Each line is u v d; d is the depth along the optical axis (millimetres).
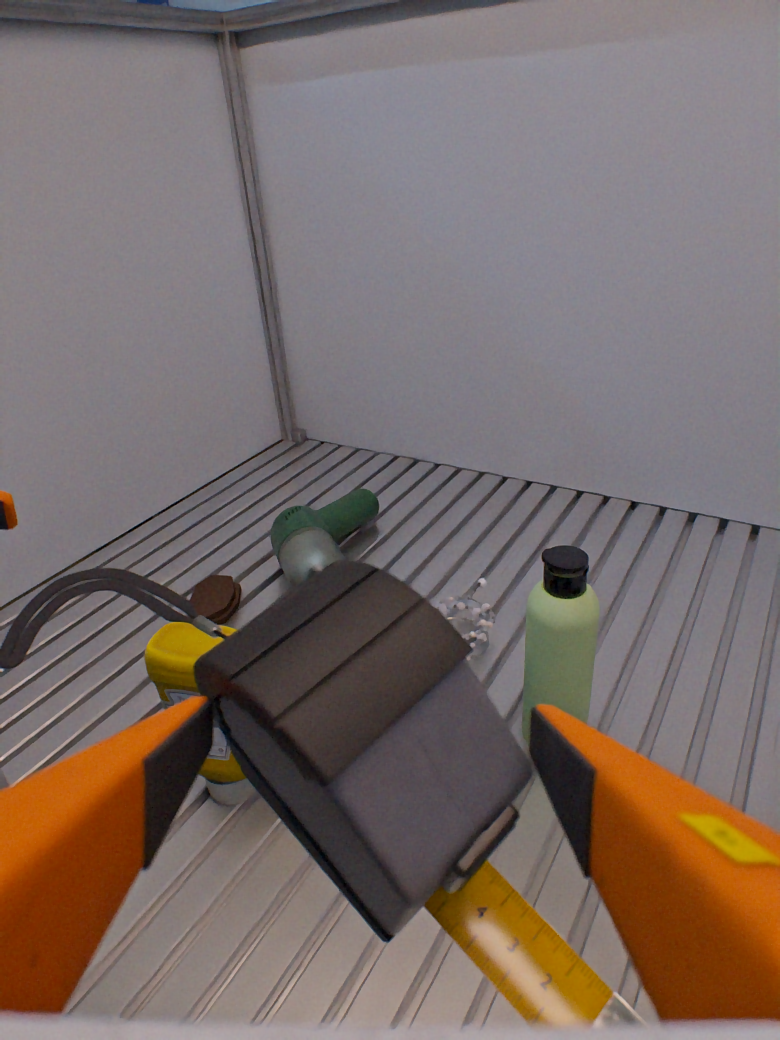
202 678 151
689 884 75
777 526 777
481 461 950
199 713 136
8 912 67
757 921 63
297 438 1091
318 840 156
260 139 891
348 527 801
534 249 774
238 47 843
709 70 614
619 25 633
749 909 65
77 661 662
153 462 894
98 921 89
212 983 399
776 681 576
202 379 937
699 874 74
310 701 125
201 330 917
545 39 670
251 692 126
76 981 83
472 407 916
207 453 974
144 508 897
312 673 129
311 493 937
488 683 615
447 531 826
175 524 888
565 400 842
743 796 495
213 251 905
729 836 79
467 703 138
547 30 665
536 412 870
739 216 656
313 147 857
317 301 967
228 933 423
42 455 756
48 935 75
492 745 139
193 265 882
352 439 1056
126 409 840
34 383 731
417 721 132
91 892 87
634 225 708
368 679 129
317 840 157
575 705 496
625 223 712
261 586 757
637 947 88
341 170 852
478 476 957
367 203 855
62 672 649
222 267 925
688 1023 73
